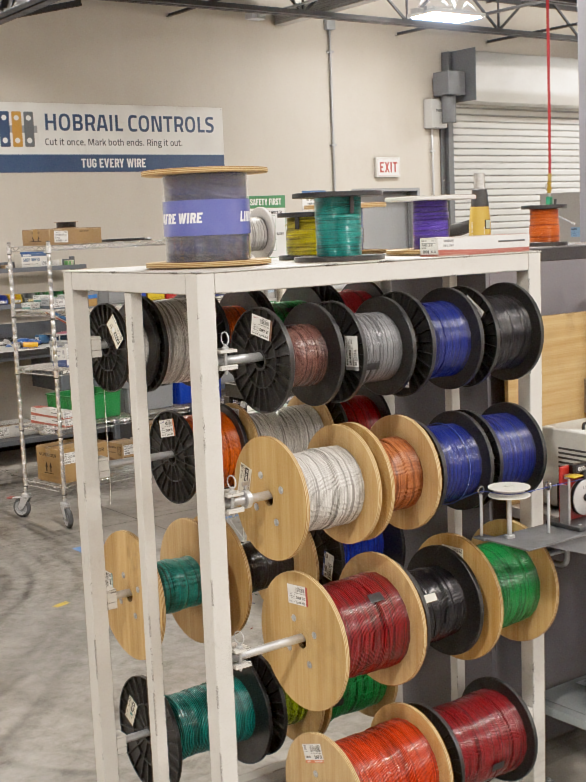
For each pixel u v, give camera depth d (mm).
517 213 13328
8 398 10004
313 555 3628
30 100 9891
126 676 4809
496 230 13155
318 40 11578
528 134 13326
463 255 3207
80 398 3290
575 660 4040
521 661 3562
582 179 4253
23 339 9596
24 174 9917
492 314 3156
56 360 7174
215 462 2794
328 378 2907
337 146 11826
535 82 12766
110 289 3065
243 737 3655
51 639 5285
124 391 7750
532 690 3536
